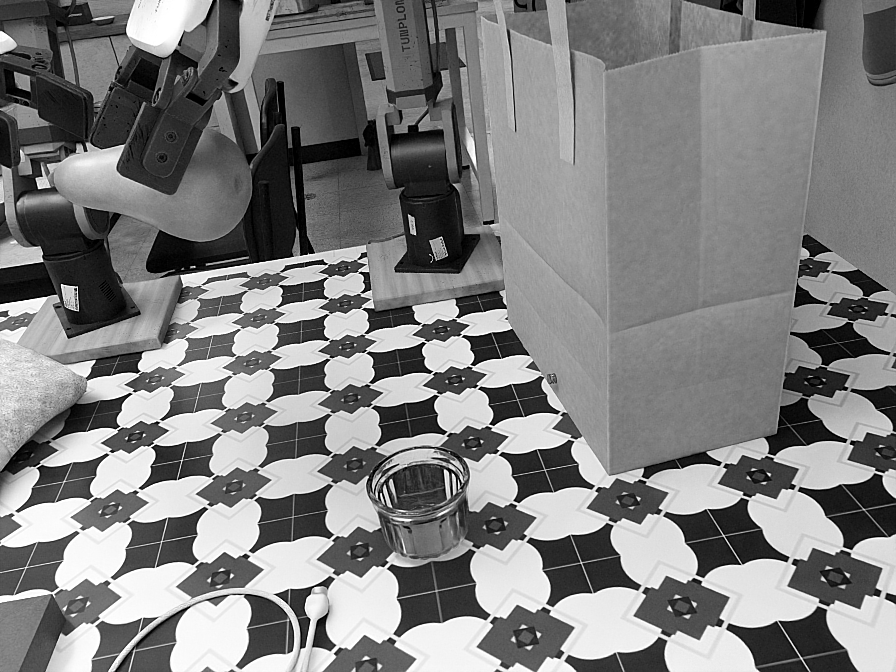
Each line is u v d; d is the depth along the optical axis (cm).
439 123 486.6
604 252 51.8
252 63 42.6
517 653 47.6
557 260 61.3
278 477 64.6
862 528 52.9
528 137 61.3
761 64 47.7
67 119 51.2
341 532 58.2
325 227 357.8
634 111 46.7
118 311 90.3
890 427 61.3
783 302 55.7
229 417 73.1
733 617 48.0
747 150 49.9
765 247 53.2
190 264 228.5
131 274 336.6
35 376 73.2
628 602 49.8
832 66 179.3
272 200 176.9
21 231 83.4
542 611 50.0
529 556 54.1
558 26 50.4
